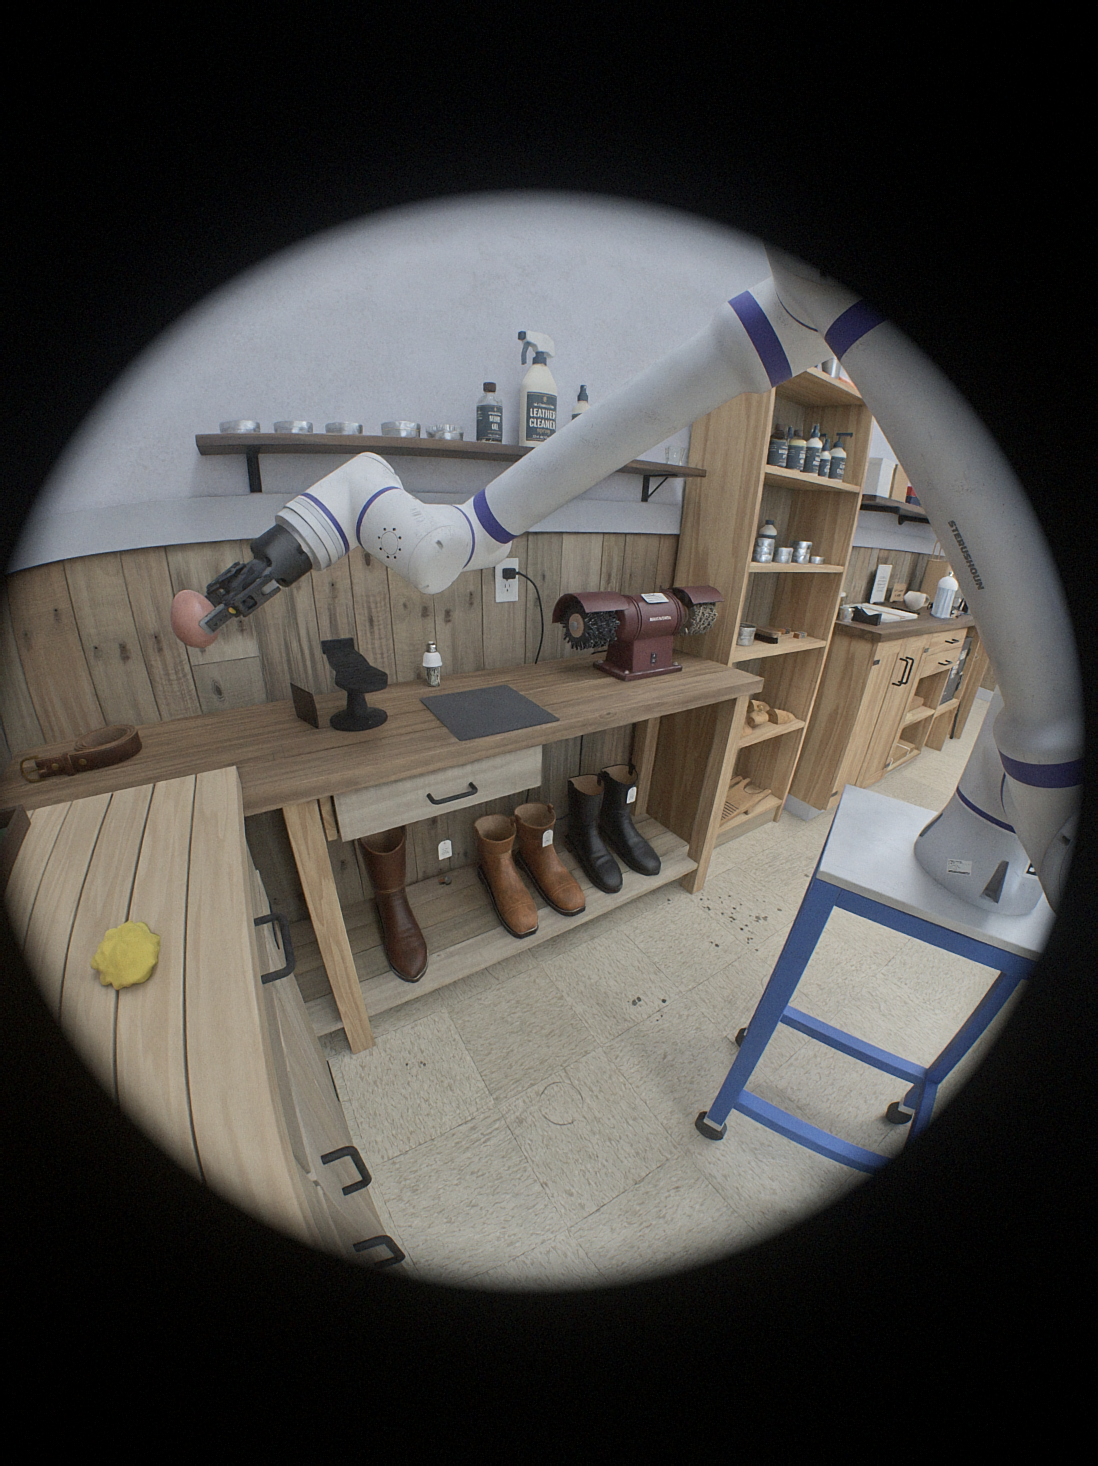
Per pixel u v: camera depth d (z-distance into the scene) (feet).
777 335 1.437
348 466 2.089
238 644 3.409
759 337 1.460
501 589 4.313
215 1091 0.896
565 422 4.001
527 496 2.127
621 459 1.954
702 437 4.499
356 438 2.860
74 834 1.638
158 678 3.198
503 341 3.470
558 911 4.694
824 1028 3.318
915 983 4.348
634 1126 3.310
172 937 1.263
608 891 4.943
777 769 6.779
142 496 2.729
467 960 4.168
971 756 1.930
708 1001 4.308
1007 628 1.146
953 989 4.219
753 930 5.098
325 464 3.233
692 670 4.622
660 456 4.627
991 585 1.131
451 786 3.134
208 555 3.084
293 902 4.473
